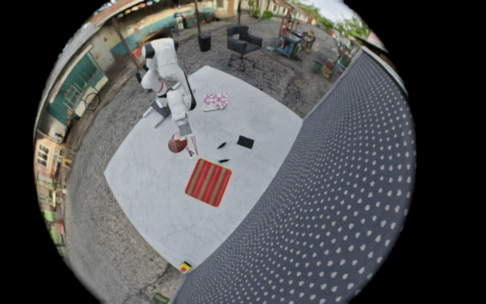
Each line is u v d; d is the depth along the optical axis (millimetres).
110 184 795
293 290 88
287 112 991
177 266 617
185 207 769
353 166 172
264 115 975
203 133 927
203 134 924
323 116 531
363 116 173
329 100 525
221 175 831
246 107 998
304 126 847
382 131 86
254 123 951
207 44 2367
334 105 426
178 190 803
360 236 62
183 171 842
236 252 426
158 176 830
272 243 289
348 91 297
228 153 879
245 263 301
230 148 890
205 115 975
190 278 486
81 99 1453
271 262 216
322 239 143
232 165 854
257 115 974
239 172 840
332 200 192
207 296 222
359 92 202
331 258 87
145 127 957
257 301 111
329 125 409
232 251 465
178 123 565
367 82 140
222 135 920
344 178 189
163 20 2529
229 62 2195
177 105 532
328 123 428
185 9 2587
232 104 1007
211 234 714
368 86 138
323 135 431
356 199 120
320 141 435
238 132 927
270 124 950
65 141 1766
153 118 982
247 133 925
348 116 266
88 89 1541
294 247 198
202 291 273
